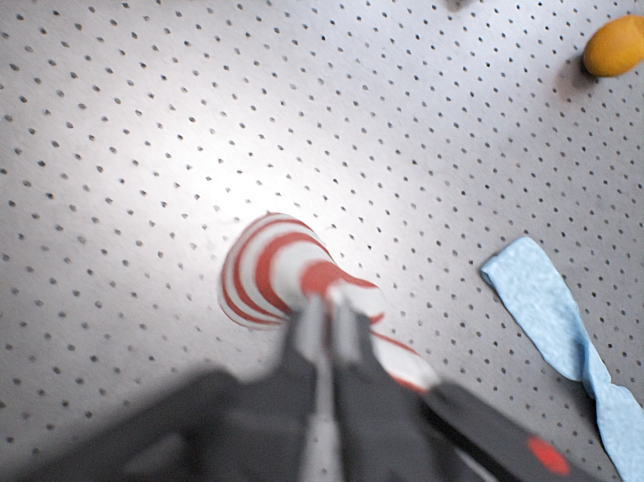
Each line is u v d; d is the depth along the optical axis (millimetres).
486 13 451
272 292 166
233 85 388
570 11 473
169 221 366
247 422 59
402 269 417
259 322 263
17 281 339
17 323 336
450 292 414
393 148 415
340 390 78
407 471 51
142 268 358
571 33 471
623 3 489
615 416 407
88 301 348
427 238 414
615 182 465
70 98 359
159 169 368
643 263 464
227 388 72
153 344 355
